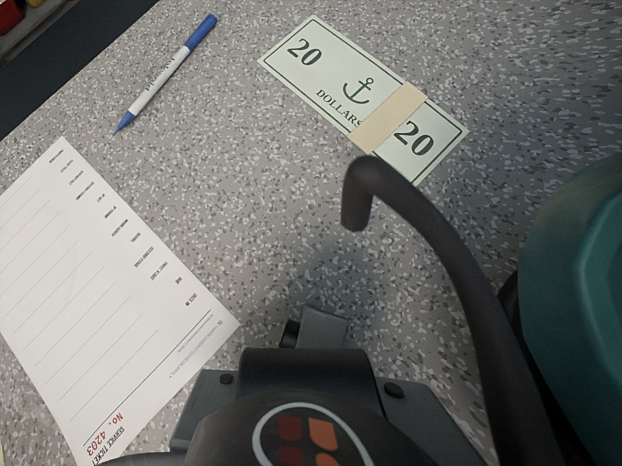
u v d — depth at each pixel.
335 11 0.328
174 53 0.352
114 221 0.300
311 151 0.285
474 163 0.252
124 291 0.277
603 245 0.116
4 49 1.540
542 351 0.119
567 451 0.199
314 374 0.127
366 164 0.061
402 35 0.304
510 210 0.237
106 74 0.361
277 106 0.306
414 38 0.300
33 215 0.320
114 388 0.252
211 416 0.097
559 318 0.116
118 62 0.364
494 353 0.082
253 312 0.251
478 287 0.076
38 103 1.181
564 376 0.116
